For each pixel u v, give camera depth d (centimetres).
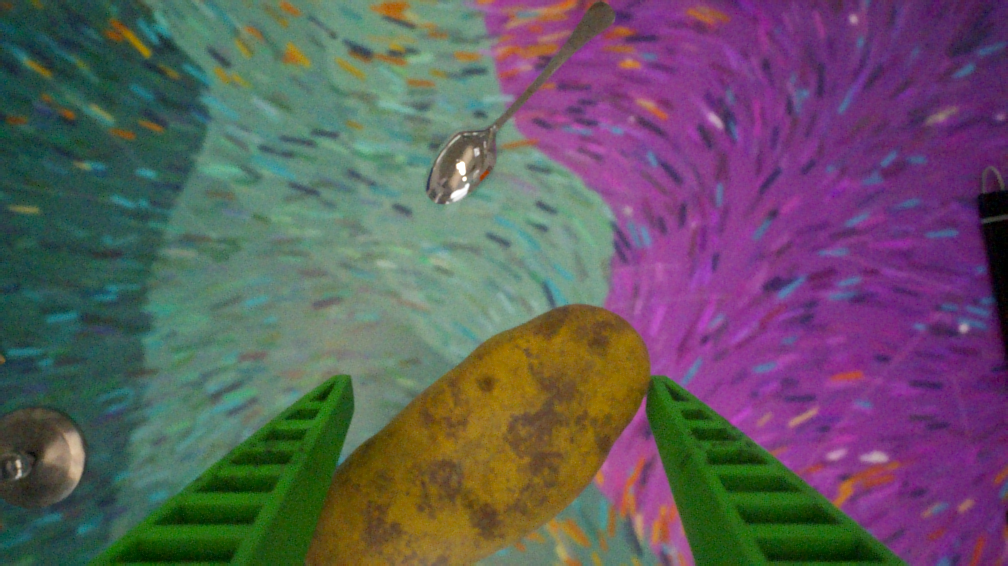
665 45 43.1
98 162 42.8
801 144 43.1
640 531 43.0
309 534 13.0
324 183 42.9
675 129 43.1
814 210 43.1
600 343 15.6
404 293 42.9
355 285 42.9
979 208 42.9
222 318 42.8
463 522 14.4
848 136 43.1
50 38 42.8
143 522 10.8
